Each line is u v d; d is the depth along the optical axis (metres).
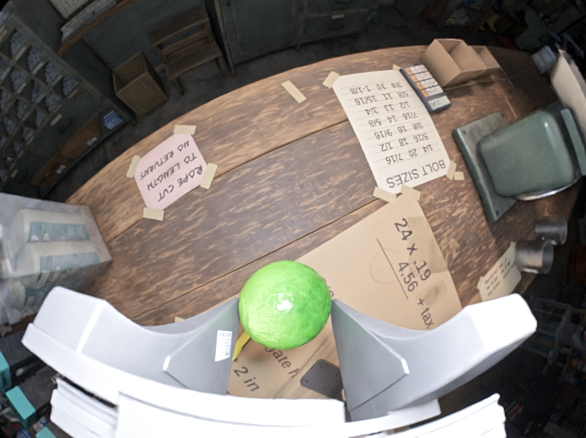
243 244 0.393
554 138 0.197
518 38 1.663
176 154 0.387
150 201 0.380
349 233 0.408
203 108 0.396
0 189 0.575
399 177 0.421
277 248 0.398
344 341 0.107
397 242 0.416
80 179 1.228
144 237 0.377
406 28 1.518
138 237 0.376
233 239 0.392
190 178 0.388
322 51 1.424
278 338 0.109
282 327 0.108
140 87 1.032
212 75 1.348
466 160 0.431
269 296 0.113
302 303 0.114
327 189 0.409
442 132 0.438
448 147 0.438
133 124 1.260
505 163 0.336
